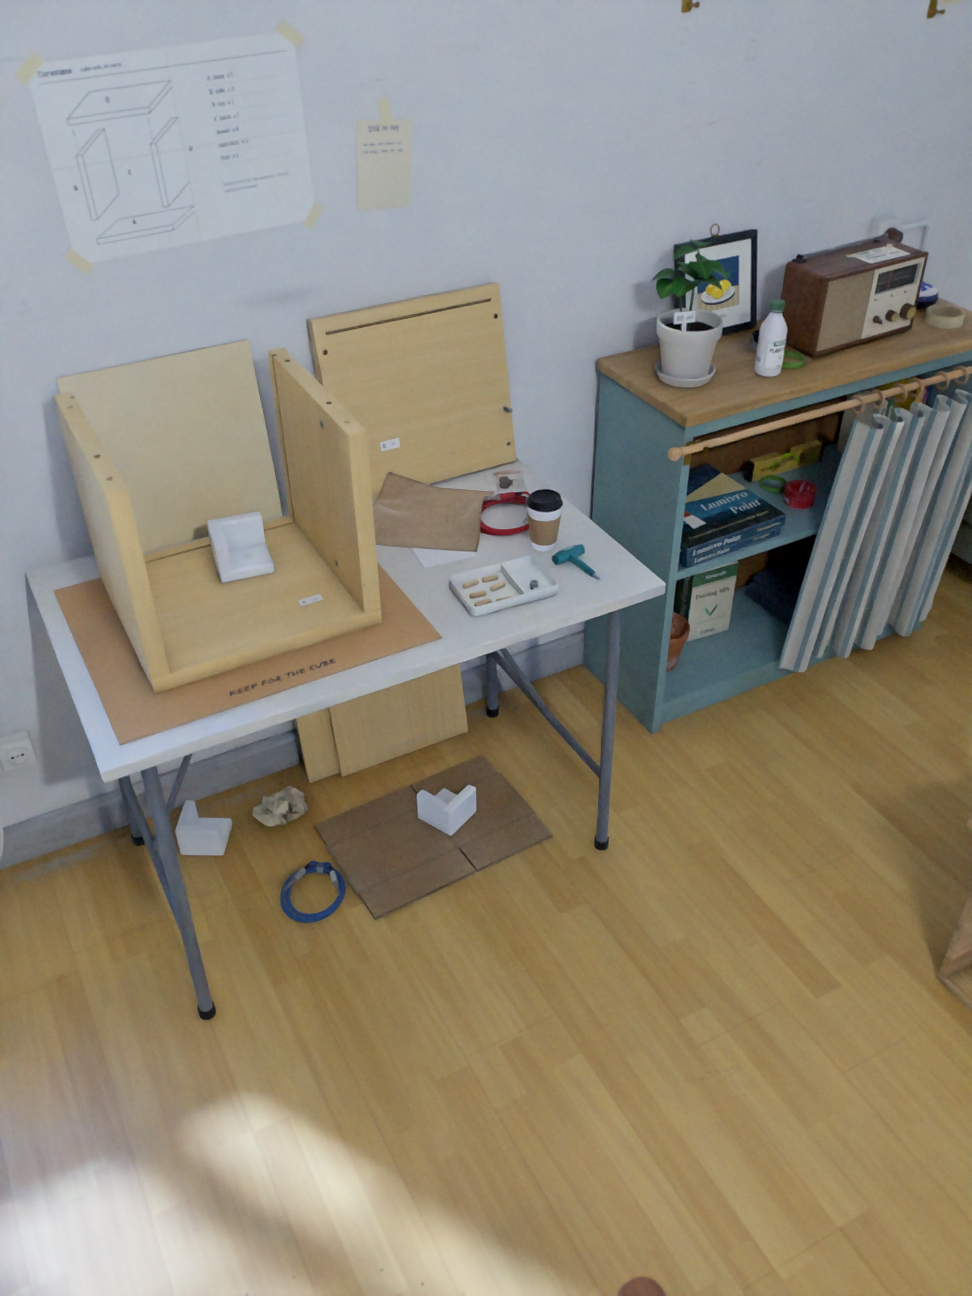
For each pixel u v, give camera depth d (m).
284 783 2.600
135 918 2.295
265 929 2.270
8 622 2.115
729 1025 2.085
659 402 2.251
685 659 2.814
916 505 2.576
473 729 2.741
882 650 2.973
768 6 2.175
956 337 2.481
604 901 2.318
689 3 2.083
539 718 2.771
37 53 1.646
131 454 2.015
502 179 2.105
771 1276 1.736
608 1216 1.811
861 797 2.546
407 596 1.974
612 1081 1.998
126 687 1.776
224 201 1.886
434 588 1.993
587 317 2.368
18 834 2.374
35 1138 1.924
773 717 2.766
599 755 2.664
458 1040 2.066
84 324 1.886
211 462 2.088
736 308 2.487
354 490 1.733
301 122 1.876
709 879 2.362
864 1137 1.911
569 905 2.311
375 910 2.295
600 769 2.294
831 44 2.290
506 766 2.638
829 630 2.773
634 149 2.204
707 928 2.261
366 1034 2.078
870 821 2.488
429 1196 1.839
